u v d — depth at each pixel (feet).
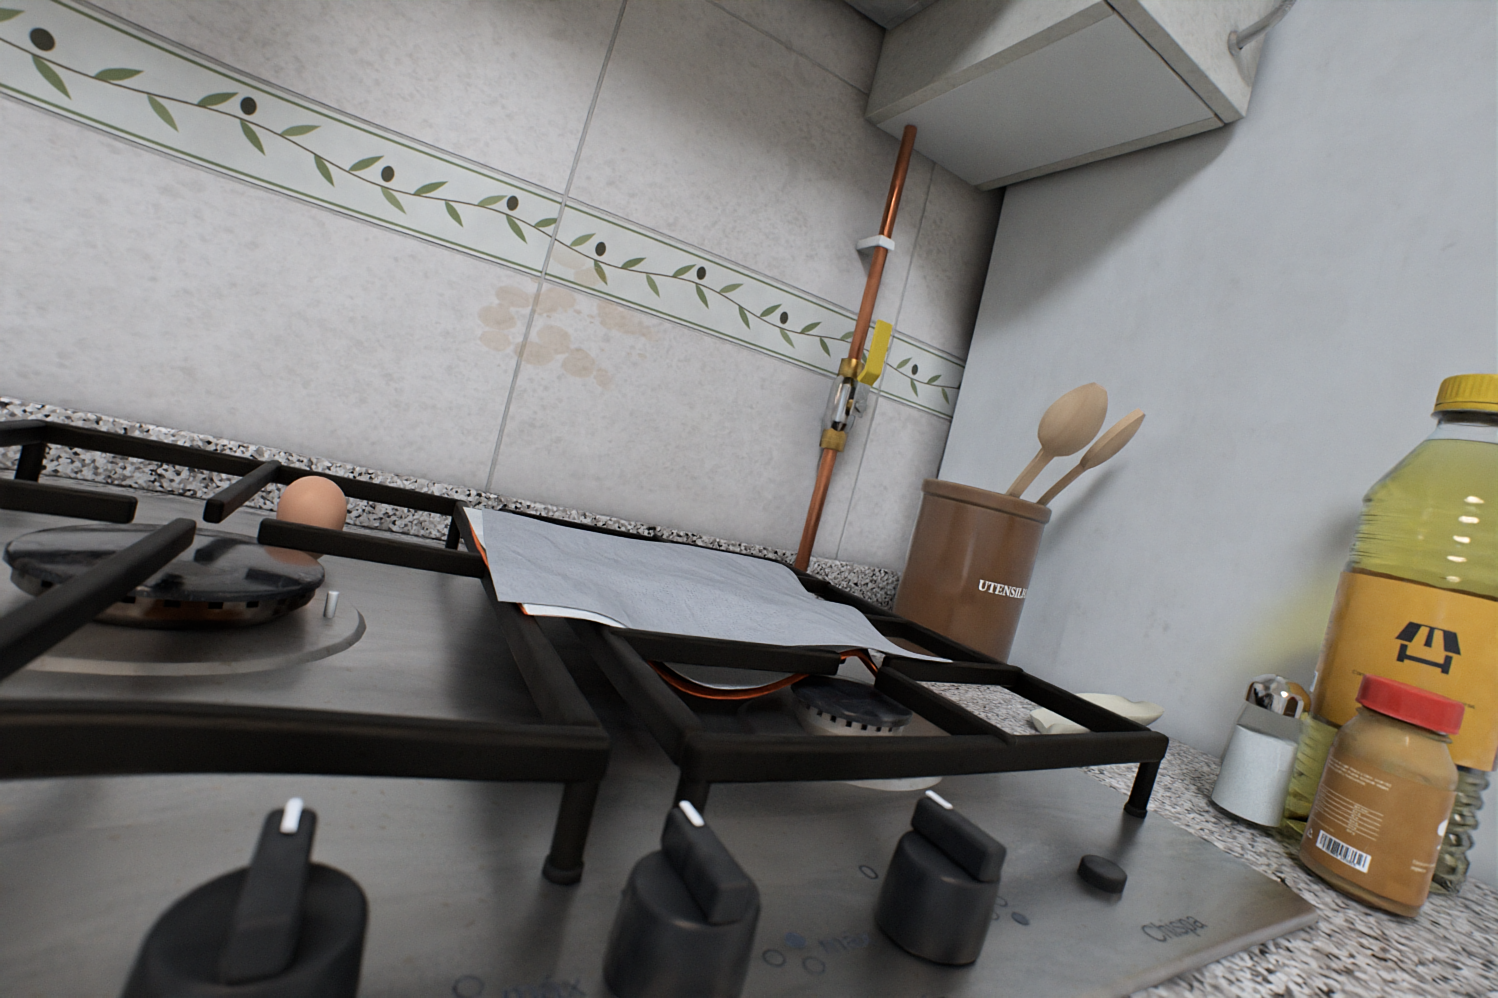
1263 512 1.686
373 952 0.451
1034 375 2.449
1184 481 1.890
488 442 2.011
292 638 0.908
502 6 1.841
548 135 1.960
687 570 1.529
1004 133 2.313
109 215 1.507
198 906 0.356
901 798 0.951
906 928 0.603
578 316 2.087
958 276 2.797
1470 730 1.071
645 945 0.458
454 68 1.809
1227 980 0.697
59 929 0.416
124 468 1.539
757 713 1.136
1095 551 2.096
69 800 0.519
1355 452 1.532
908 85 2.260
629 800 0.764
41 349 1.485
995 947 0.637
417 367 1.885
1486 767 1.077
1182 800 1.252
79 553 0.808
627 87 2.049
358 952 0.372
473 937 0.490
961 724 0.918
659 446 2.276
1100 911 0.745
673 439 2.297
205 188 1.583
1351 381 1.567
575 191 2.025
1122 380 2.131
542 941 0.506
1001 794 1.045
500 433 2.028
